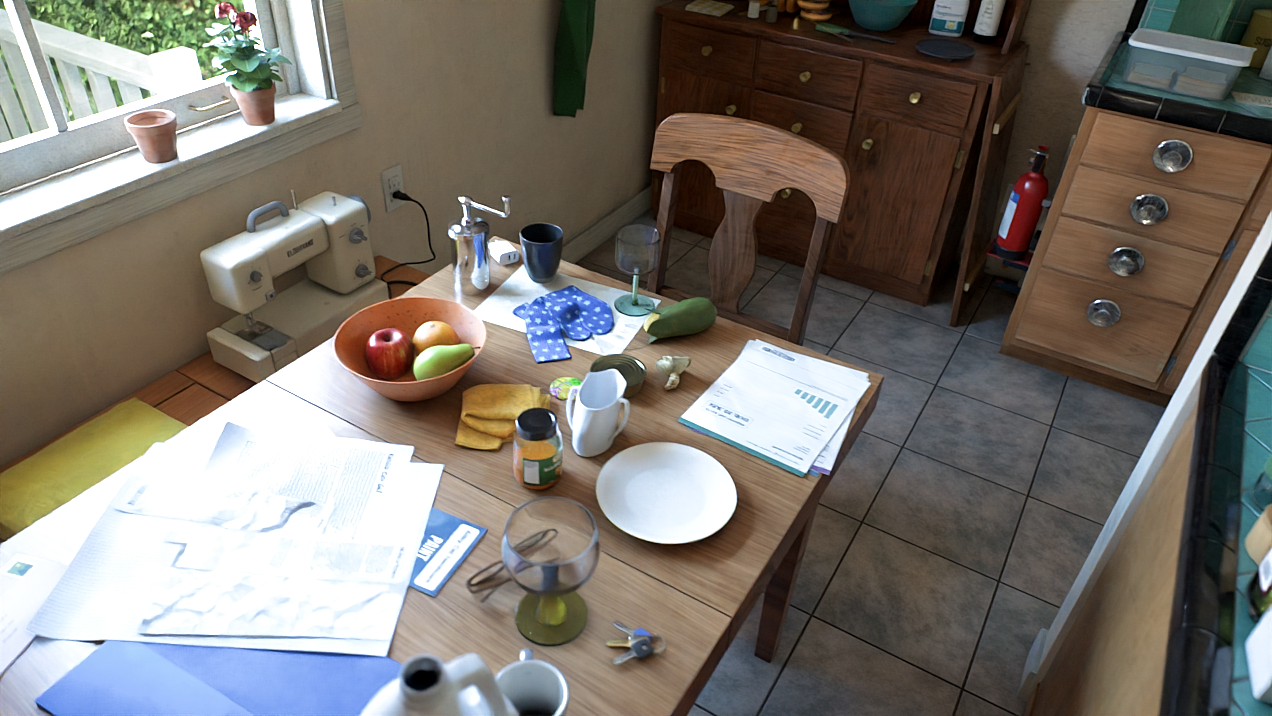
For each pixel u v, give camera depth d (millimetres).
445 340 1419
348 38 2005
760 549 1183
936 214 2874
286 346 1860
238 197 1897
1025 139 3026
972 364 2837
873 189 2946
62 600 1061
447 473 1274
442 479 1263
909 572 2127
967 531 2244
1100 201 2426
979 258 3054
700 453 1303
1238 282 1325
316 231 1875
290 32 1966
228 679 987
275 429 1333
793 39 2821
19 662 999
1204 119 2187
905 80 2715
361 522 1186
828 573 2114
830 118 2903
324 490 1225
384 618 1065
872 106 2809
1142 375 2602
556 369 1485
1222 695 841
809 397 1448
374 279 2074
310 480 1235
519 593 1107
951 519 2276
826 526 2237
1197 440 1174
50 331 1641
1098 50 2781
